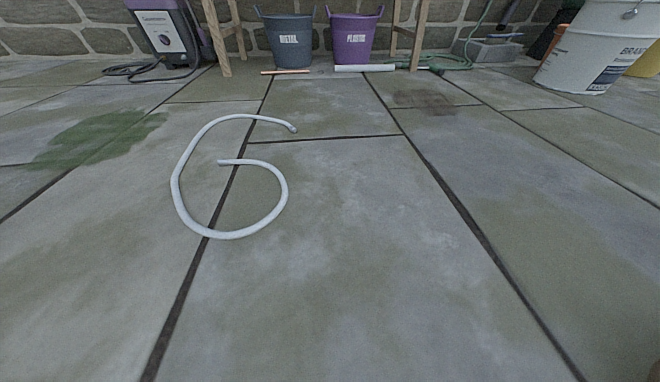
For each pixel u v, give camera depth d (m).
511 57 1.430
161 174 0.518
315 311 0.296
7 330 0.276
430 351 0.263
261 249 0.367
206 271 0.337
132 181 0.497
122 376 0.243
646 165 0.562
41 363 0.252
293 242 0.378
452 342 0.270
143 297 0.307
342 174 0.523
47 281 0.323
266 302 0.304
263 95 0.941
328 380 0.243
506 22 1.427
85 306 0.298
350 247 0.371
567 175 0.527
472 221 0.422
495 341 0.271
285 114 0.785
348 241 0.381
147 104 0.848
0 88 0.977
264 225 0.396
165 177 0.510
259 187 0.485
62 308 0.296
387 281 0.328
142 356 0.257
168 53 1.163
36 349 0.261
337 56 1.297
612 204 0.454
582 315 0.294
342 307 0.300
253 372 0.247
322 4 1.357
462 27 1.557
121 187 0.481
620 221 0.419
